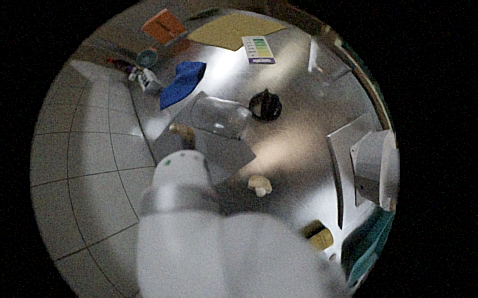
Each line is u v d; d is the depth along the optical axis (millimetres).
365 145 59
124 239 112
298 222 159
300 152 149
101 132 152
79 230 55
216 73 180
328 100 105
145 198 74
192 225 62
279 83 140
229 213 208
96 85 145
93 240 68
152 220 60
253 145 178
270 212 179
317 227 142
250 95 166
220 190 209
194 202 73
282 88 141
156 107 249
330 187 129
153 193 73
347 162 99
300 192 155
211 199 87
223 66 171
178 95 216
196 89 201
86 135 114
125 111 246
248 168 186
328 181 131
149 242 51
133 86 297
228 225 59
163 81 233
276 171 169
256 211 189
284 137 156
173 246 50
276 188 171
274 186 172
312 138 136
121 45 423
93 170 116
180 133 180
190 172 98
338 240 114
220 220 71
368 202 66
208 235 56
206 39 165
